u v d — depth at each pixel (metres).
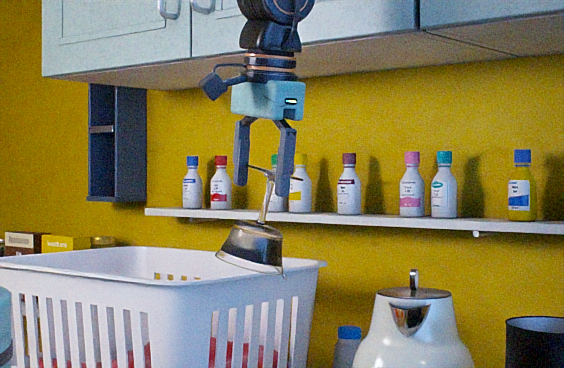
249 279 1.176
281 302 1.376
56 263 1.468
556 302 1.255
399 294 0.985
